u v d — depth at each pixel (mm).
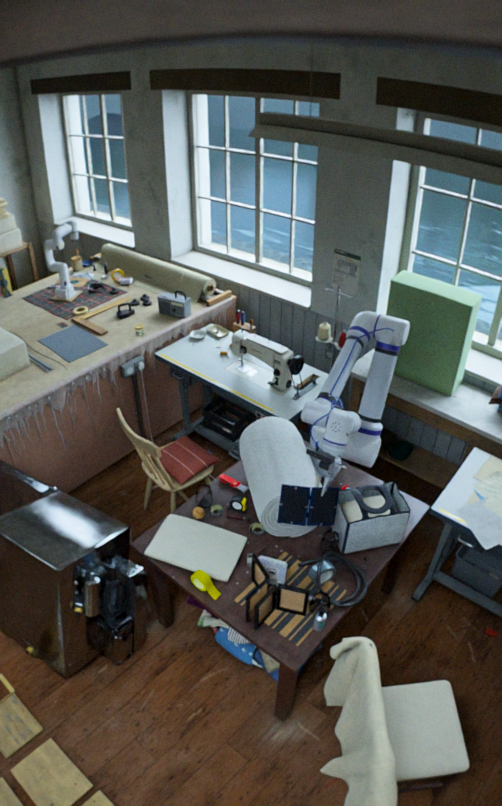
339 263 3550
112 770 2184
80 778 2124
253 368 3548
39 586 2273
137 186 4552
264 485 2365
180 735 2350
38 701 2452
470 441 3019
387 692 2075
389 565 2887
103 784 2123
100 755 2242
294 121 1899
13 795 2026
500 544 2331
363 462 2617
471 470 2744
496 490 2615
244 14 373
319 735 2344
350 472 2823
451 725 1921
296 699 2509
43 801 2018
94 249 5483
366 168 3063
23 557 2275
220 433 4145
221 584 2265
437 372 3132
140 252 4973
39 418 3209
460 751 1825
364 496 2485
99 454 3750
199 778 2170
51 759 2188
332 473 2171
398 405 3280
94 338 3686
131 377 3696
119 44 480
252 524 2528
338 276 3608
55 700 2466
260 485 2387
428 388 3222
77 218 5850
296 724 2397
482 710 2377
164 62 3642
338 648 1956
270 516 2362
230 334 3915
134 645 2662
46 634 2366
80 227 5557
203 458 3285
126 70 3934
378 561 2350
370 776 1503
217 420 4089
